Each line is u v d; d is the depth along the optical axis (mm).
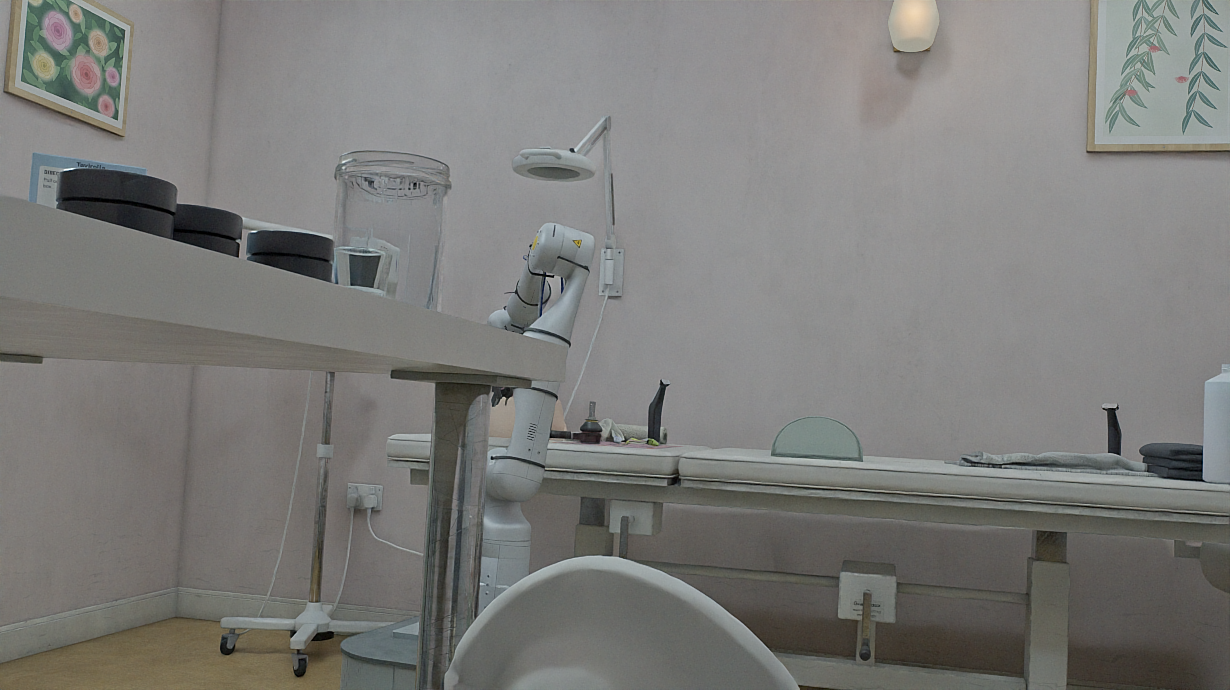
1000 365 2943
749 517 3071
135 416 3253
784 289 3094
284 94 3516
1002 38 3003
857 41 3096
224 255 401
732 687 189
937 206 3012
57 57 2870
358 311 506
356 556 3343
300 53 3513
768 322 3098
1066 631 2387
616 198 3230
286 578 3393
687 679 192
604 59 3270
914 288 3010
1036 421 2911
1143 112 2888
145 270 359
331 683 2743
